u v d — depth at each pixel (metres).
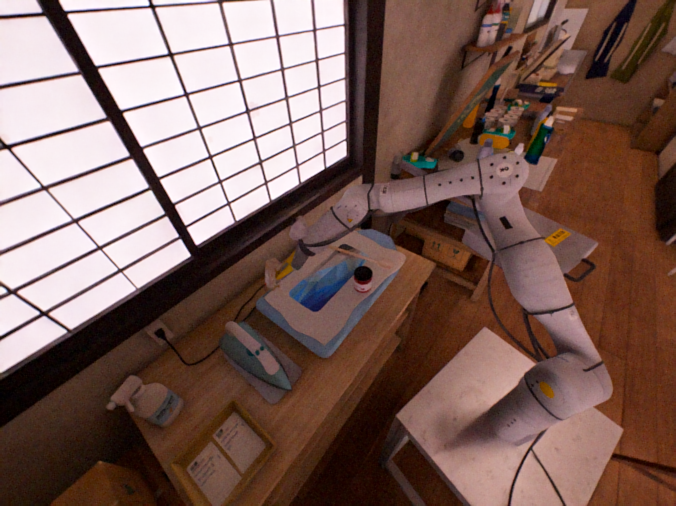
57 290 0.656
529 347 1.666
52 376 0.679
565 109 2.332
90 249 0.673
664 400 1.432
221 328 0.974
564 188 2.903
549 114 1.606
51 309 0.651
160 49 0.641
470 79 2.110
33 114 0.511
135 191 0.696
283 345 0.918
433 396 0.764
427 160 1.642
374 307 1.013
